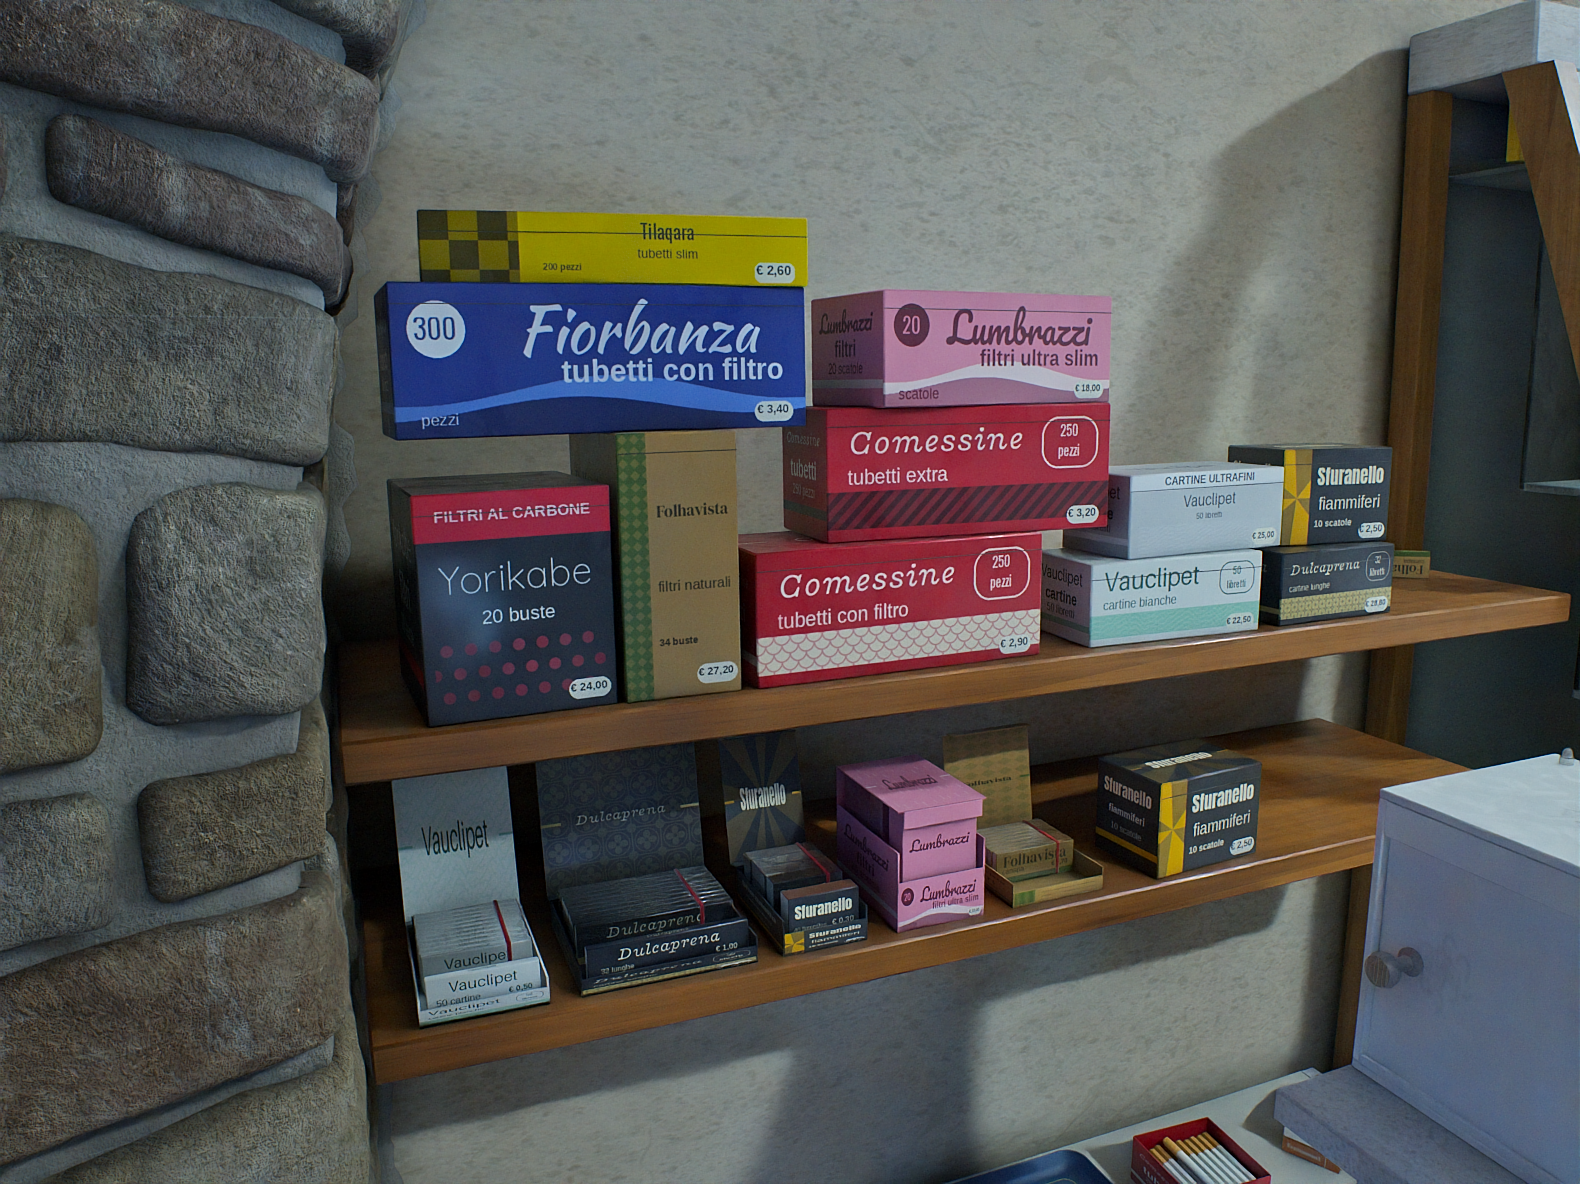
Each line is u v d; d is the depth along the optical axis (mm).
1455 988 643
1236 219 1138
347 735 648
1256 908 1306
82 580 448
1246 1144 1223
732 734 721
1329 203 1179
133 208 440
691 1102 1074
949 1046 1175
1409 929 672
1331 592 905
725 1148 1097
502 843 821
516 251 664
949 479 774
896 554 756
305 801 532
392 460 884
